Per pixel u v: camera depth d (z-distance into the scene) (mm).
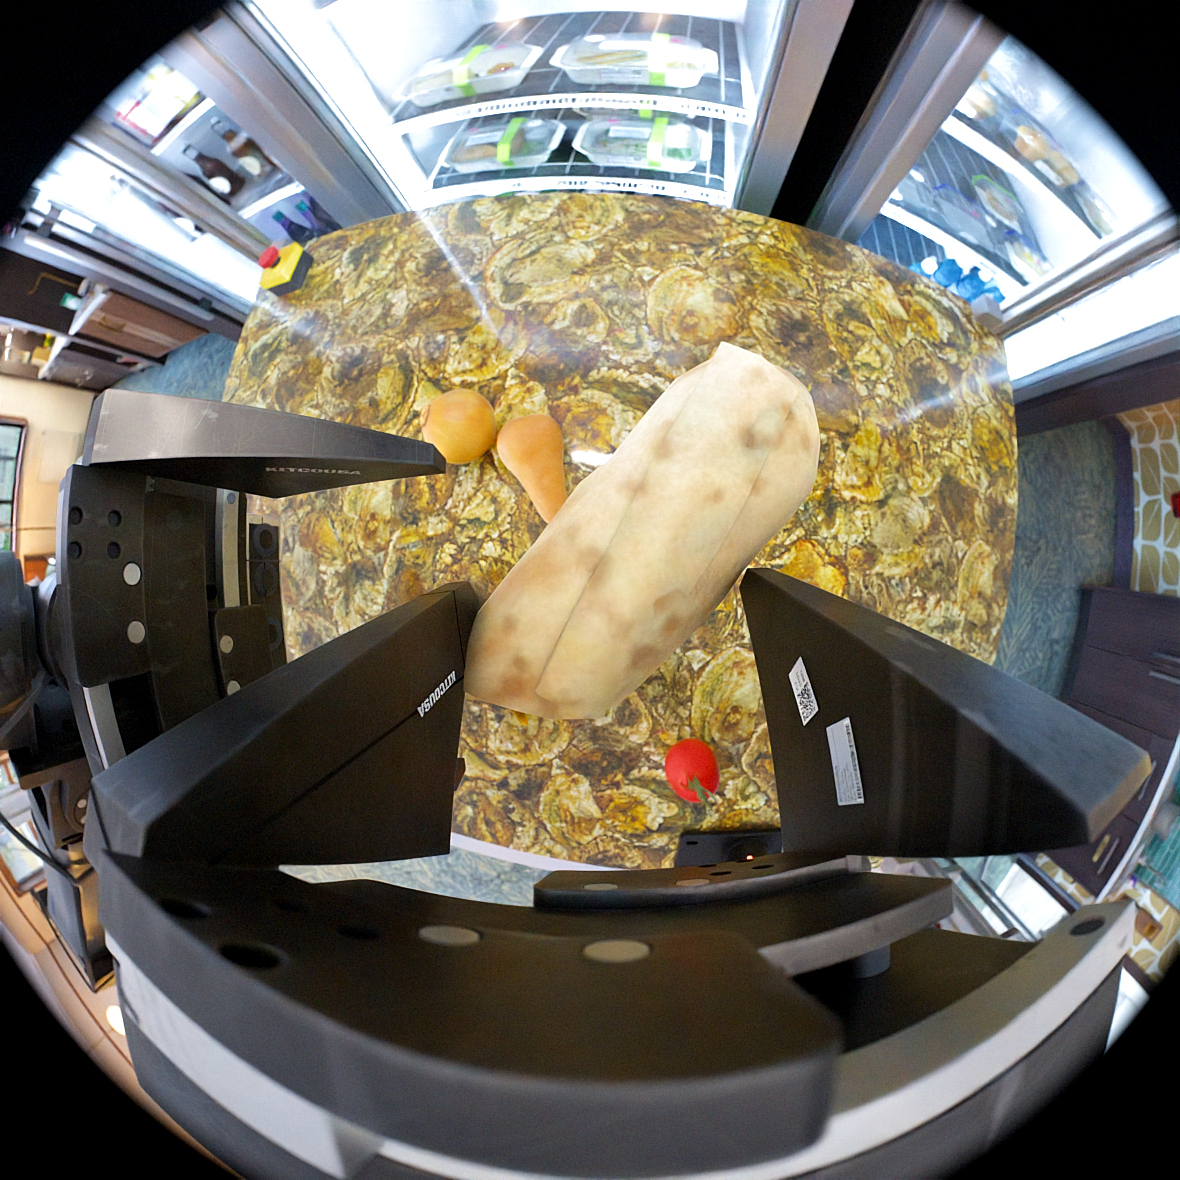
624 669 95
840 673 55
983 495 352
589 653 90
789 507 93
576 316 382
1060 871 825
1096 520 1006
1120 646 737
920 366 345
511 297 385
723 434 83
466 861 1471
